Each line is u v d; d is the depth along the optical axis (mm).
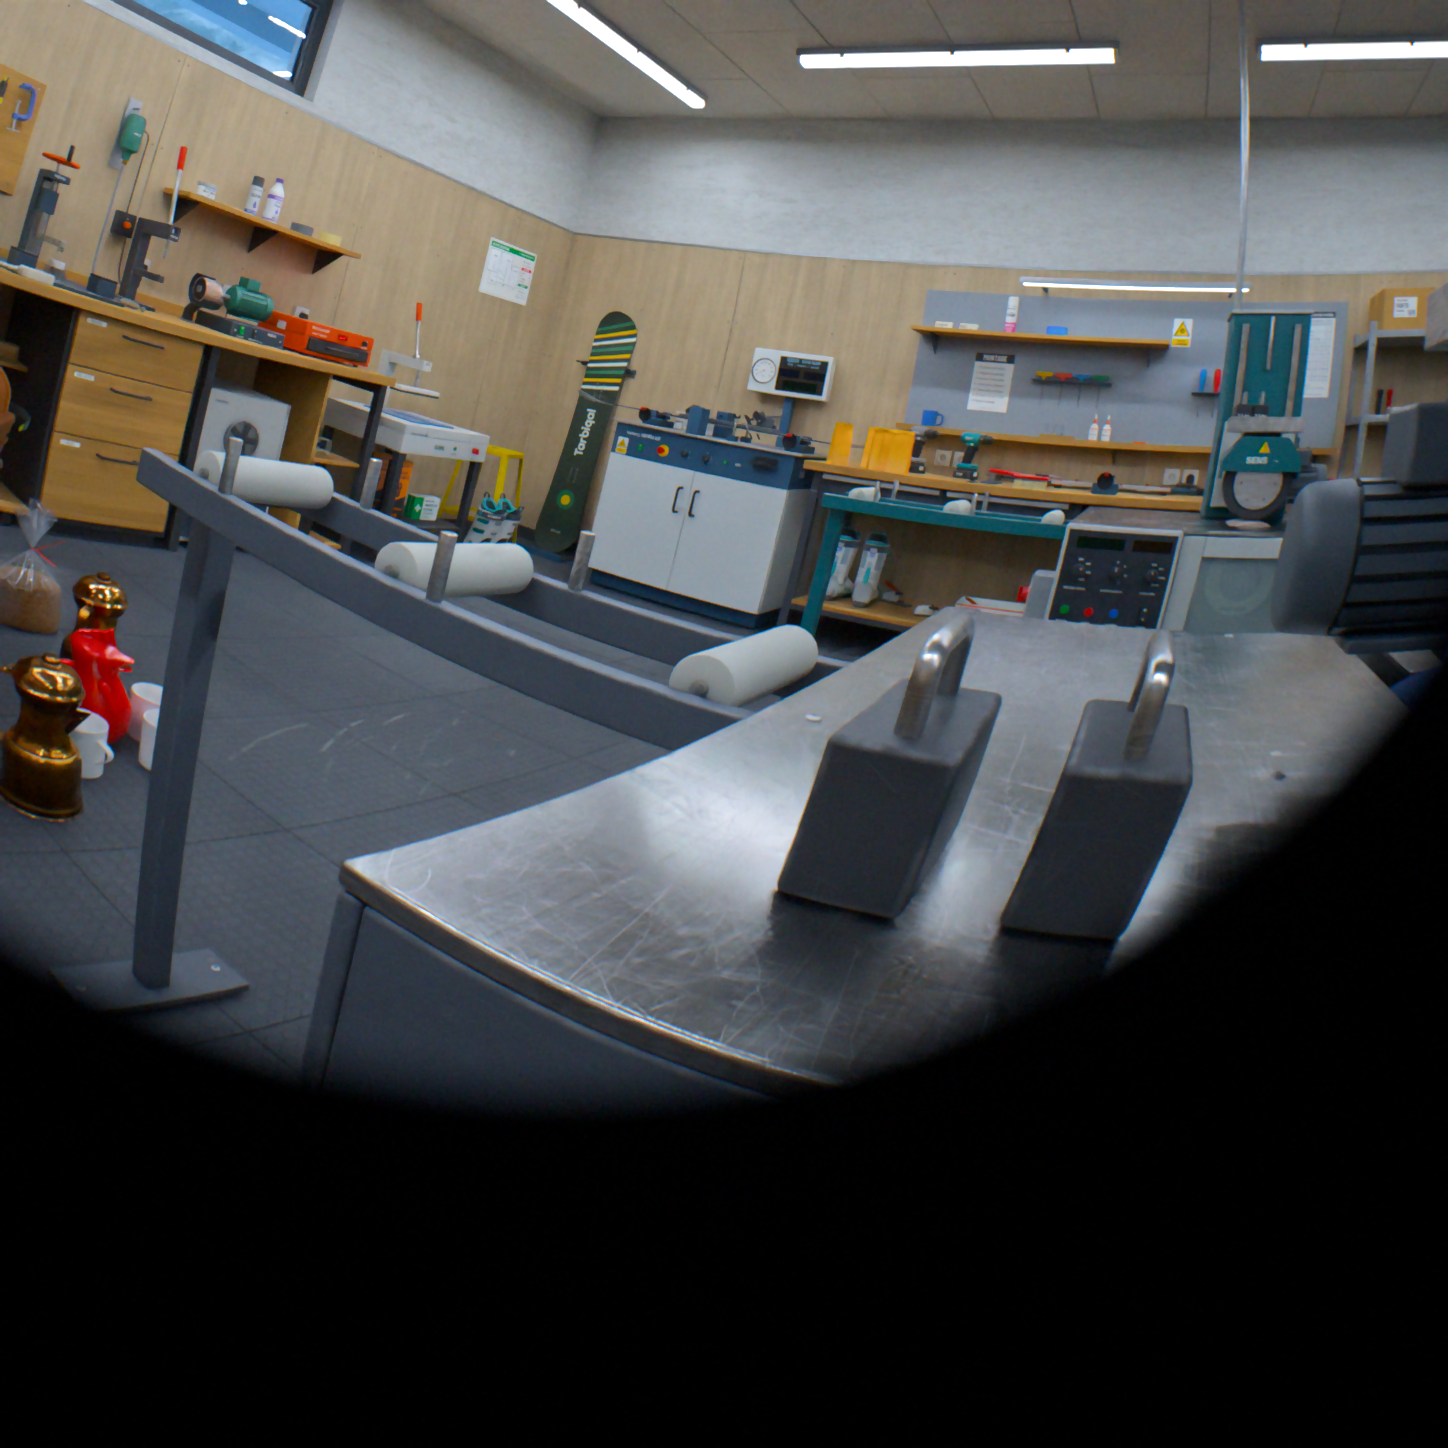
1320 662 437
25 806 1022
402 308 4936
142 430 3031
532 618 3534
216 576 899
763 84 5114
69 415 2802
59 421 2767
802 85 4995
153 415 3076
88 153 3545
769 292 5227
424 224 5087
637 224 5906
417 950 174
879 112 5120
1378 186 3382
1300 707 347
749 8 4229
